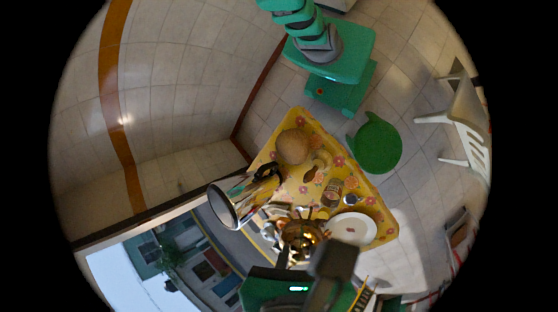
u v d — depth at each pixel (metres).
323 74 0.433
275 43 0.942
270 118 1.392
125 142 0.589
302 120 0.421
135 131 0.631
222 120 1.385
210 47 0.638
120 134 0.513
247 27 0.656
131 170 0.733
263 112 1.428
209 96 1.003
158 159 0.995
